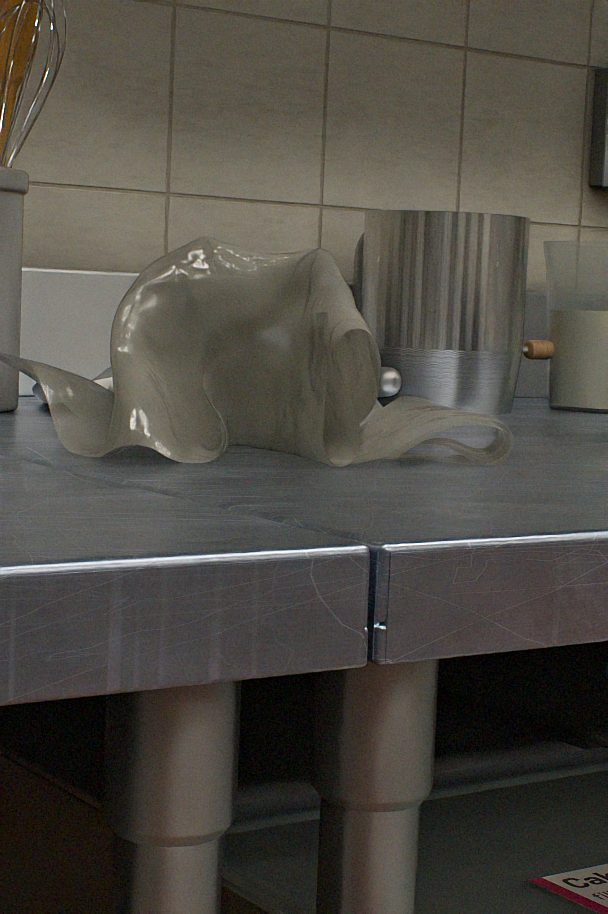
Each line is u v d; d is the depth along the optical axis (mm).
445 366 1311
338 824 676
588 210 1651
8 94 1174
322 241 1480
